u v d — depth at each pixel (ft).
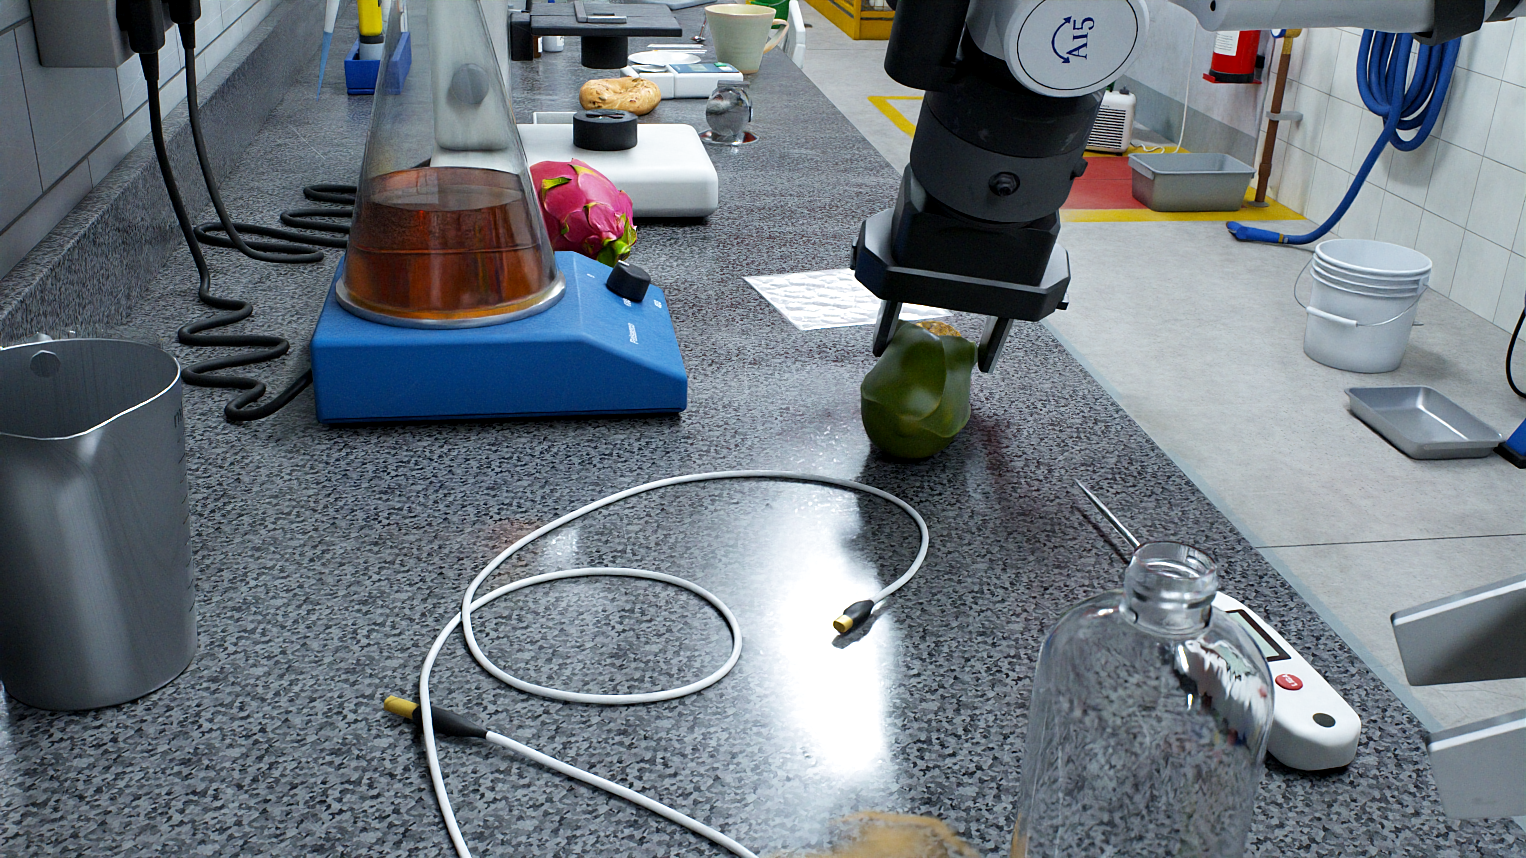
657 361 2.708
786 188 4.371
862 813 1.726
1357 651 7.562
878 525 2.406
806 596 2.188
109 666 1.839
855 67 22.569
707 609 2.144
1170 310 12.460
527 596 2.160
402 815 1.699
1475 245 12.633
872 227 2.656
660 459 2.608
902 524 2.412
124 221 3.171
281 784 1.743
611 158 3.966
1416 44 13.372
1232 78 16.026
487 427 2.709
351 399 2.625
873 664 2.026
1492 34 12.317
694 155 4.031
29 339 1.962
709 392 2.900
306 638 2.035
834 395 2.909
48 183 2.896
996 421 2.818
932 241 2.543
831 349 3.144
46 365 1.918
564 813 1.713
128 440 1.736
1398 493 9.313
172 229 3.592
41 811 1.683
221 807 1.701
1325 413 10.486
